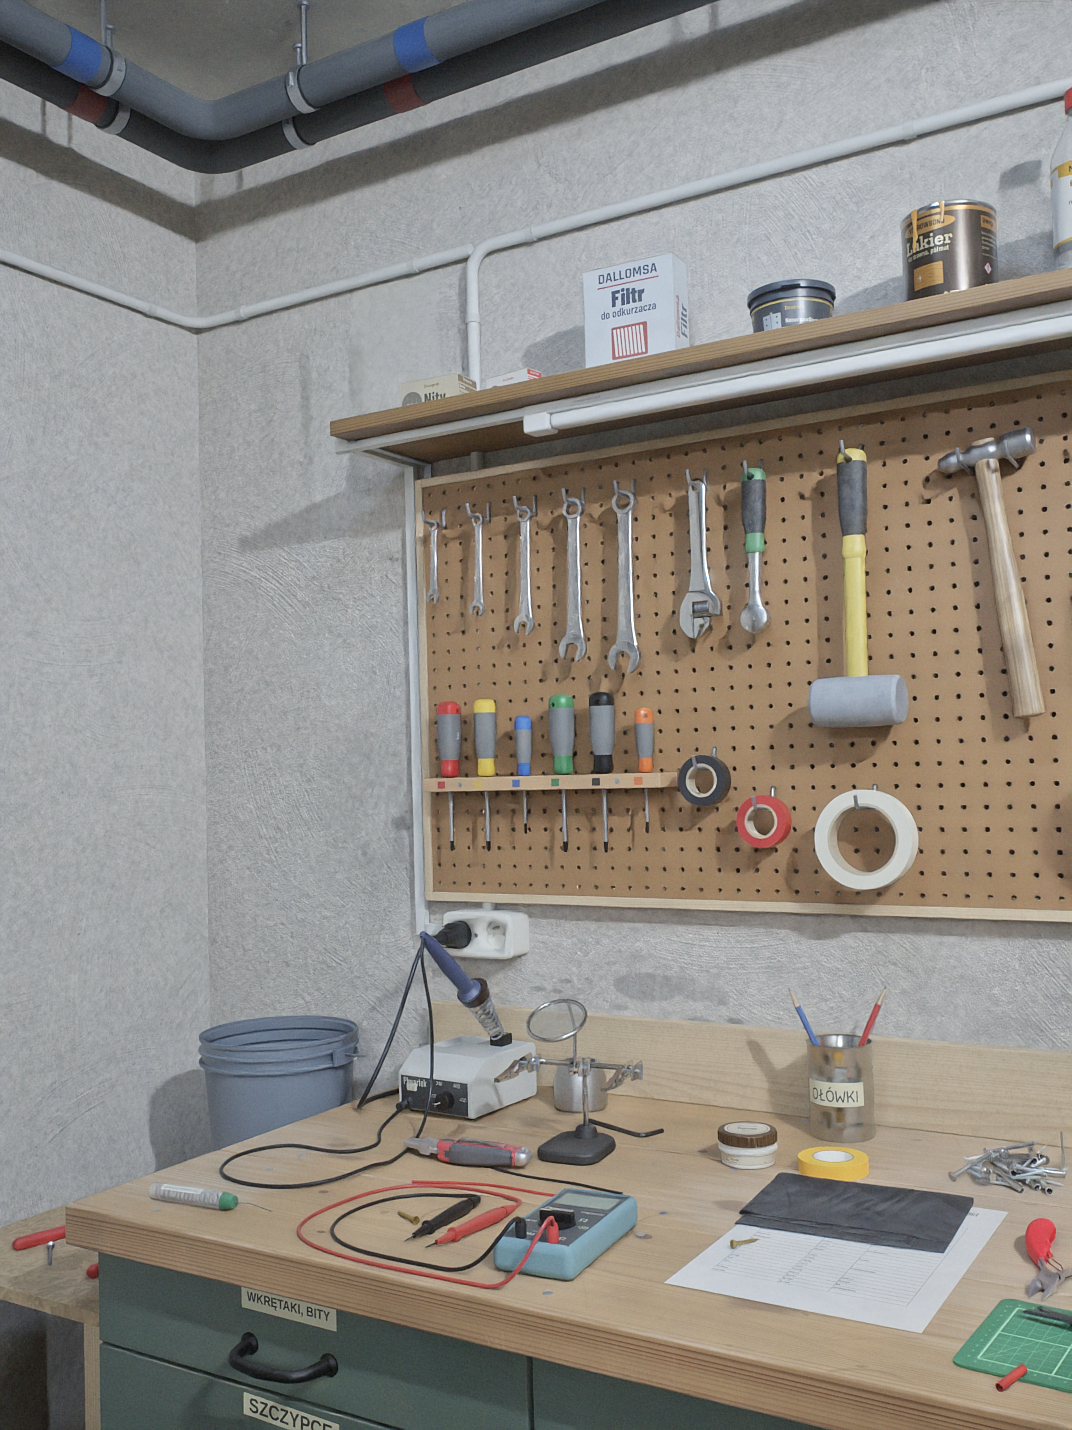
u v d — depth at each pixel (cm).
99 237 200.8
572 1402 106.2
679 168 172.1
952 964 152.0
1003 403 147.8
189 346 215.7
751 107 167.0
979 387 149.0
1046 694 144.9
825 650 158.0
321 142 204.1
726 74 168.9
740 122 167.8
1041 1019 146.8
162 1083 203.7
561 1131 155.2
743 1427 98.6
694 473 167.4
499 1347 106.3
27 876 184.6
